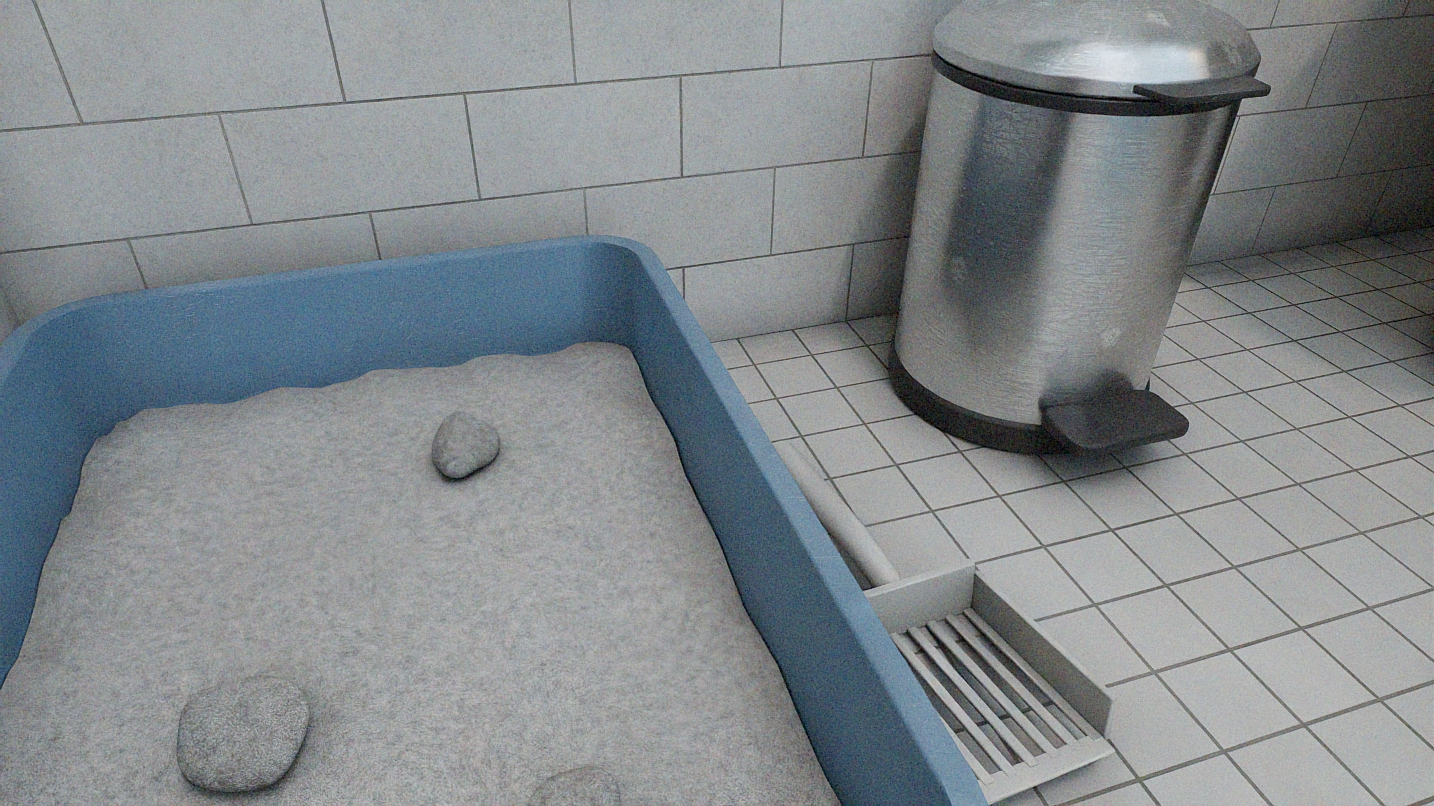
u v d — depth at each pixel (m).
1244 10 0.772
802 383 0.739
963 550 0.582
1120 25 0.525
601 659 0.450
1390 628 0.532
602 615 0.469
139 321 0.585
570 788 0.366
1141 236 0.569
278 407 0.613
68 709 0.419
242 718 0.383
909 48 0.696
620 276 0.658
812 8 0.656
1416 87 0.882
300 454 0.579
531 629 0.456
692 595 0.484
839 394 0.726
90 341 0.577
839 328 0.812
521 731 0.412
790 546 0.414
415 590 0.472
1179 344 0.794
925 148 0.633
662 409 0.610
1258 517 0.610
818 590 0.388
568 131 0.650
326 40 0.571
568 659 0.446
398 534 0.511
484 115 0.626
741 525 0.477
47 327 0.553
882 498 0.623
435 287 0.634
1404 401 0.724
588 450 0.577
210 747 0.376
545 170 0.660
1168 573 0.567
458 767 0.393
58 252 0.590
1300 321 0.829
